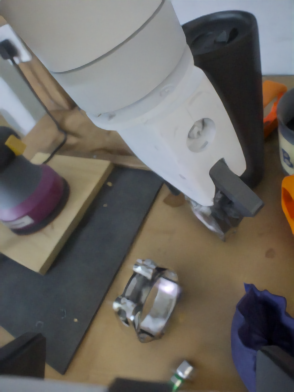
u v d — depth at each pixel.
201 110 0.151
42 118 0.727
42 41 0.115
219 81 0.224
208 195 0.195
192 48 0.243
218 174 0.185
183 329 0.278
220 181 0.185
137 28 0.116
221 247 0.318
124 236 0.376
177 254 0.333
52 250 0.392
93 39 0.113
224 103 0.241
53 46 0.116
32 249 0.407
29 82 0.671
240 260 0.300
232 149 0.183
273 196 0.333
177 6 0.464
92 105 0.145
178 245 0.340
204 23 0.259
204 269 0.309
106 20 0.108
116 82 0.130
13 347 0.081
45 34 0.111
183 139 0.156
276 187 0.339
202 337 0.267
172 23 0.130
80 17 0.105
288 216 0.292
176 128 0.150
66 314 0.335
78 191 0.450
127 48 0.119
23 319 0.353
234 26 0.237
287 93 0.311
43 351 0.098
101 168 0.466
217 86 0.228
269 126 0.380
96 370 0.283
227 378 0.236
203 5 0.443
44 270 0.385
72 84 0.136
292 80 0.449
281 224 0.307
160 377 0.257
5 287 0.400
